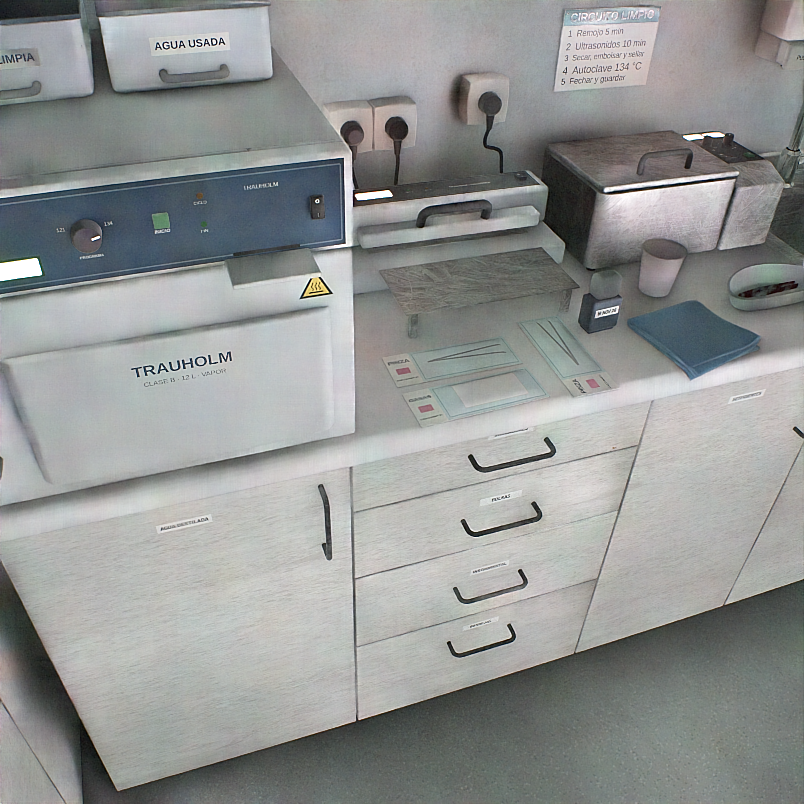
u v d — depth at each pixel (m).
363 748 1.611
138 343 0.799
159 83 0.884
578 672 1.761
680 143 1.435
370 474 1.110
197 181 0.727
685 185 1.317
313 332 0.866
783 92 1.646
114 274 0.757
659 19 1.445
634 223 1.331
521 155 1.534
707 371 1.156
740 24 1.507
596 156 1.371
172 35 0.856
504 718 1.670
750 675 1.760
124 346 0.796
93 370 0.801
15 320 0.753
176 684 1.275
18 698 1.151
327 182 0.771
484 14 1.333
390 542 1.224
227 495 1.044
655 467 1.338
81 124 0.802
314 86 1.317
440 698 1.704
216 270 0.794
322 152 0.755
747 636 1.842
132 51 0.853
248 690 1.355
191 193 0.732
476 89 1.369
